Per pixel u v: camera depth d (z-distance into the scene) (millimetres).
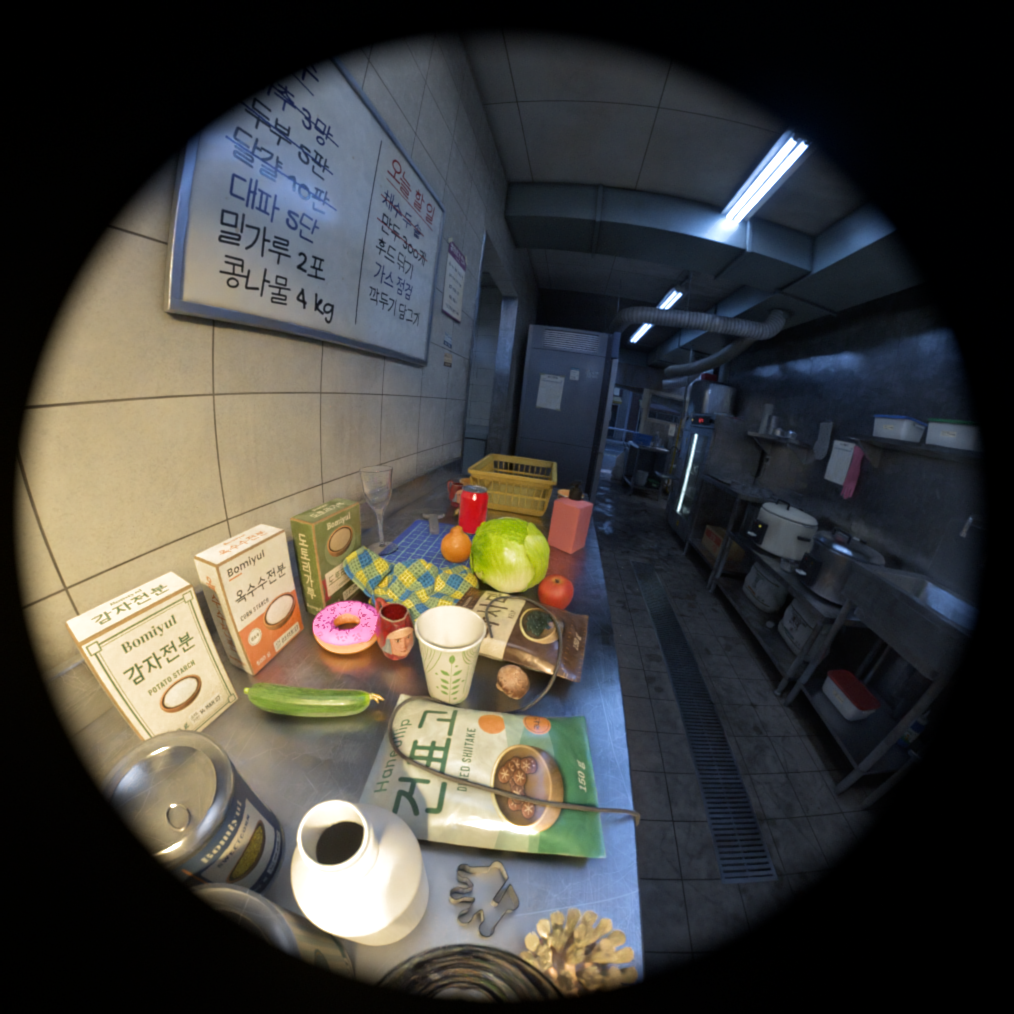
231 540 327
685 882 569
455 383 1353
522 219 1484
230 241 289
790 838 619
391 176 542
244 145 235
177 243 222
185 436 327
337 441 680
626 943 127
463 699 365
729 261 1413
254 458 460
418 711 310
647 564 2750
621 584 2373
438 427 1268
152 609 194
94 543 222
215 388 357
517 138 1013
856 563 952
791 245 1147
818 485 1800
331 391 621
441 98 578
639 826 761
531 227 1565
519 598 528
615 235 1498
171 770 125
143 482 278
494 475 1016
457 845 202
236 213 277
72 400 178
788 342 2149
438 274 948
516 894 166
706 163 917
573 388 2633
